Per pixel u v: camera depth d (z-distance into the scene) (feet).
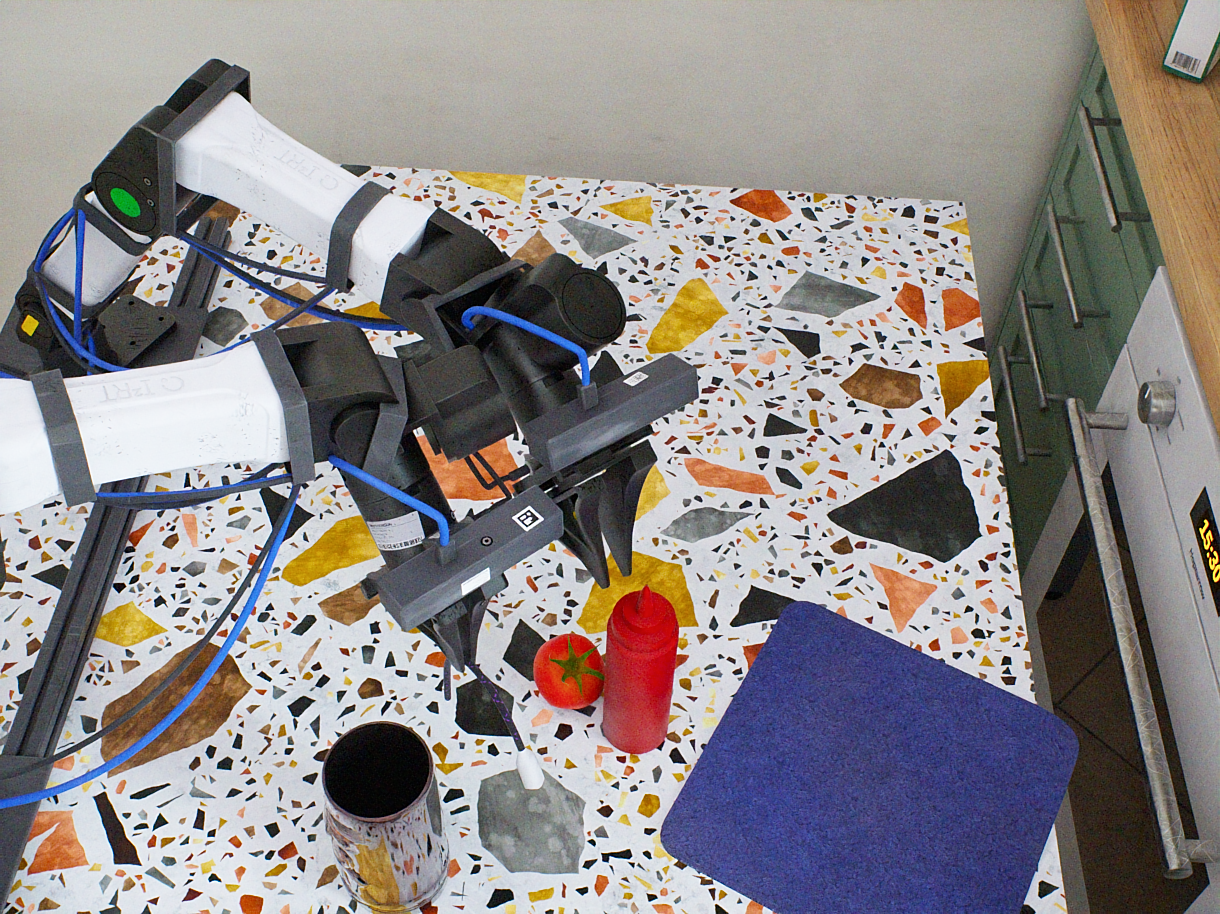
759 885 3.625
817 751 3.869
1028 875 3.658
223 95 3.332
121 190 3.450
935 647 4.105
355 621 4.114
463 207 5.269
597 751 3.869
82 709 3.912
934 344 4.879
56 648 3.937
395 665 4.024
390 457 2.957
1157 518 4.367
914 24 5.631
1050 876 3.673
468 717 3.925
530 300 3.181
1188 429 4.161
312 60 5.870
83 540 4.151
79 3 5.703
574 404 3.115
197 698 3.943
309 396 2.809
